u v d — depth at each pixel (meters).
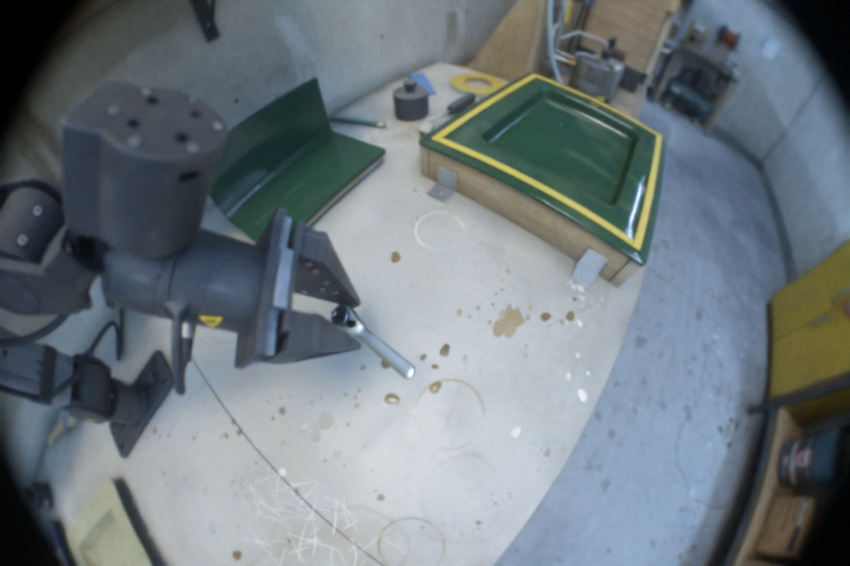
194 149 0.077
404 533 0.241
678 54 1.847
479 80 0.658
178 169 0.073
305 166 0.450
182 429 0.278
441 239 0.408
